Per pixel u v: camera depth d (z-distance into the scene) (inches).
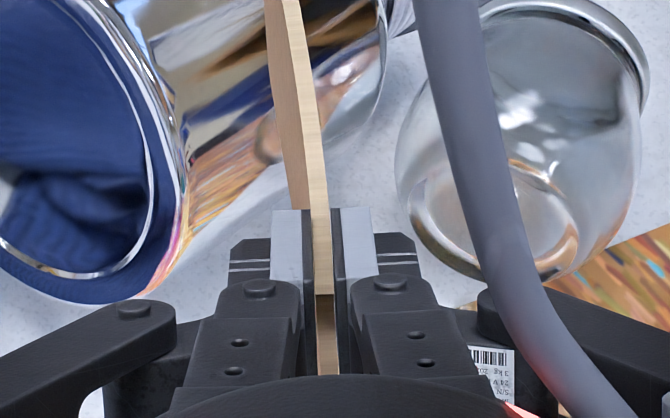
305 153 12.39
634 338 9.55
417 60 23.83
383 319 9.44
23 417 9.23
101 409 20.47
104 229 18.94
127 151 18.14
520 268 6.53
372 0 19.83
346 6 19.50
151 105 17.53
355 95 19.96
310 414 6.53
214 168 18.12
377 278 10.40
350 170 22.69
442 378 8.48
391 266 11.29
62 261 19.65
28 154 19.18
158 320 10.10
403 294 10.30
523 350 6.90
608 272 21.97
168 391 10.12
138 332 9.94
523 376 10.05
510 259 6.47
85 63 17.94
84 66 17.97
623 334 9.61
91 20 17.52
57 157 18.89
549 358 6.88
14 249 20.09
